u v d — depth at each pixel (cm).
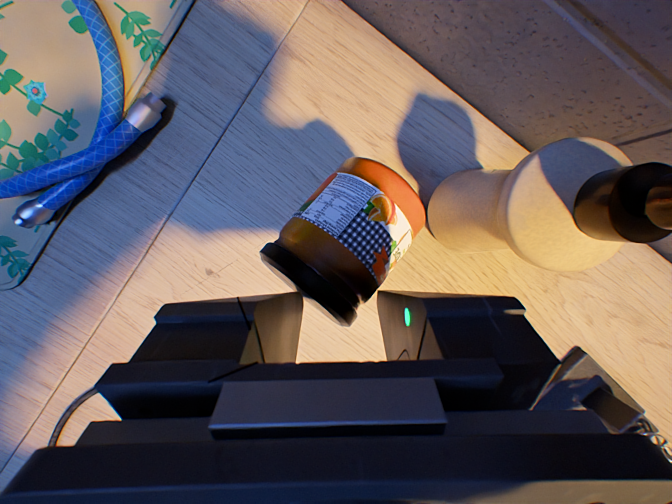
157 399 5.6
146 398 5.5
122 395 5.5
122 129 22.4
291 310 12.4
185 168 25.0
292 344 12.5
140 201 25.3
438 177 25.6
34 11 23.0
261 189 25.4
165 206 25.4
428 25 20.7
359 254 13.4
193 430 5.1
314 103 24.6
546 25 15.7
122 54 23.5
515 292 27.1
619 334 27.8
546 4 14.8
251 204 25.5
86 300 26.2
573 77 17.3
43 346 26.6
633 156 19.6
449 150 25.4
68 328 26.5
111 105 22.7
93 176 23.9
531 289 27.1
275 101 24.5
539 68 18.2
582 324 27.6
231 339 6.6
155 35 23.4
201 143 24.8
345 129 25.0
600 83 16.7
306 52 24.1
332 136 25.0
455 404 5.8
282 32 23.9
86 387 27.2
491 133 25.3
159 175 25.0
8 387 27.0
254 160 25.1
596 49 15.2
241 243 25.9
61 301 26.2
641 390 28.6
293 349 12.7
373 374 5.4
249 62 24.1
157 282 26.2
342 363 5.6
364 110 24.8
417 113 24.9
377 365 5.5
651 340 28.0
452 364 5.5
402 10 21.0
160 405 5.7
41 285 25.9
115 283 26.1
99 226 25.4
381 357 27.6
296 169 25.3
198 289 26.3
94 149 22.0
